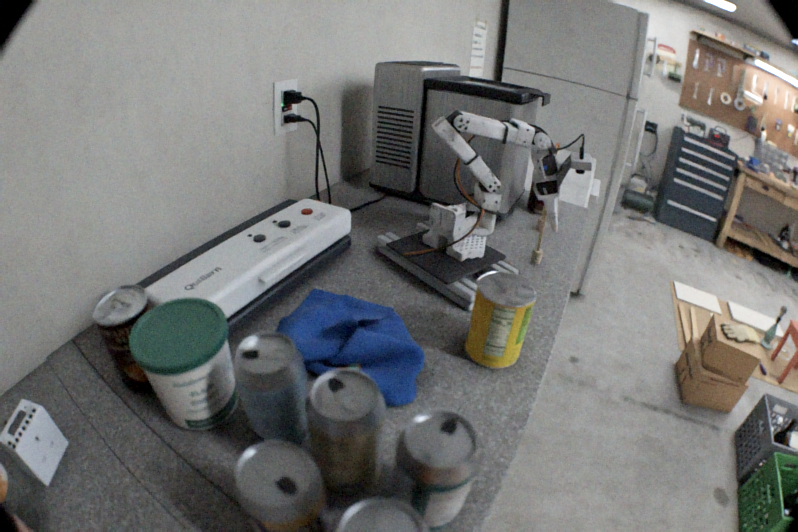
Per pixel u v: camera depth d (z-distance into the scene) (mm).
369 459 329
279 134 791
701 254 3021
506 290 492
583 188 1376
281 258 575
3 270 348
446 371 512
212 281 500
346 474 330
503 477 382
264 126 750
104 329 367
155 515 299
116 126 463
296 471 256
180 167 604
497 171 824
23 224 366
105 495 299
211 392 379
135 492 314
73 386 408
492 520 1168
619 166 1832
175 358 342
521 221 918
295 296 624
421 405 463
